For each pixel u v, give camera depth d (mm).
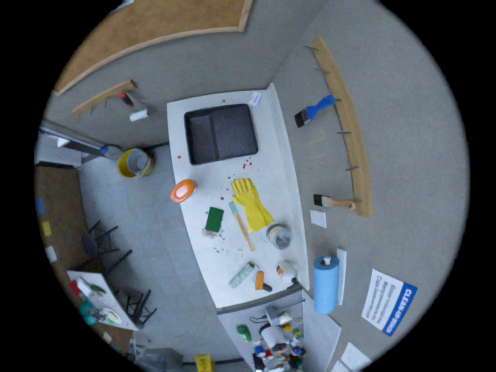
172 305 1515
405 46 128
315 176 646
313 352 757
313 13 304
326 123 504
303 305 928
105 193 1376
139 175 1289
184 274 1583
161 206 1554
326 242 631
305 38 427
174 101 765
